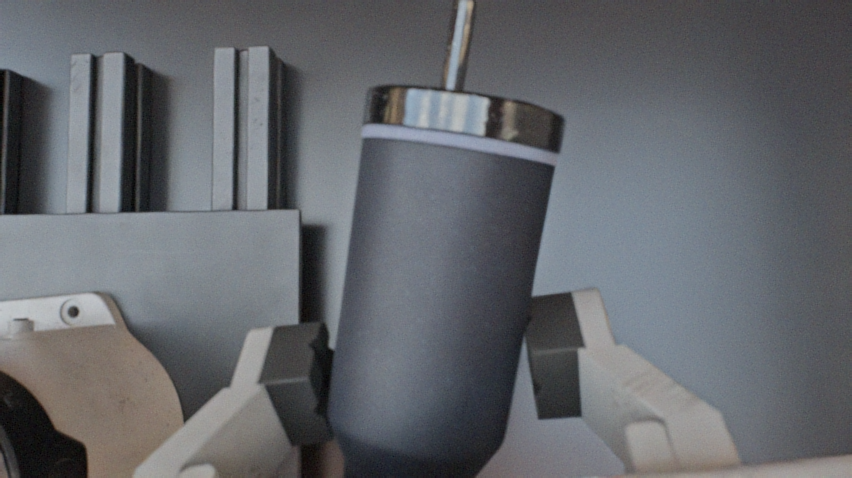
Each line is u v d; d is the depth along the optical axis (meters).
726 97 0.467
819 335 0.449
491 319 0.111
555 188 0.473
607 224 0.468
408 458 0.111
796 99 0.462
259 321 0.438
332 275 0.483
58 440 0.332
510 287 0.112
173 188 0.499
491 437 0.116
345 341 0.117
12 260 0.457
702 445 0.093
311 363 0.122
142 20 0.511
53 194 0.507
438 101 0.106
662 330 0.459
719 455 0.091
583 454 0.457
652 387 0.103
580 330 0.117
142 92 0.492
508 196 0.109
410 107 0.108
